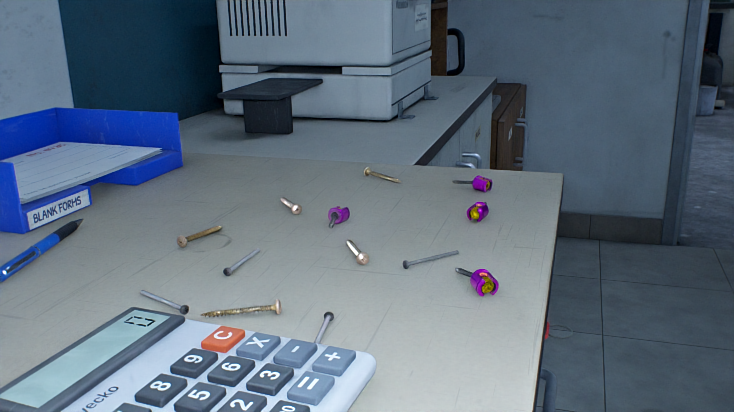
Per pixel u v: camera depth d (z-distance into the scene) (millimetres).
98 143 865
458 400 356
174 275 519
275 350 377
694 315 2052
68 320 451
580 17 2453
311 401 325
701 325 1992
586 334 1955
